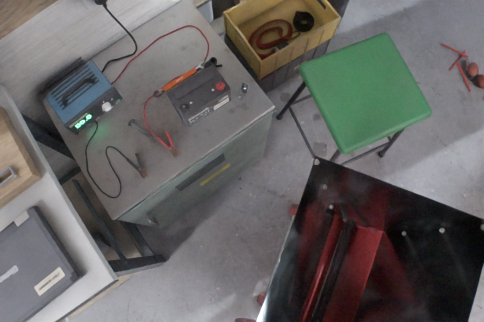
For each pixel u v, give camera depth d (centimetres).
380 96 126.4
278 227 177.8
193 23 119.0
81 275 87.5
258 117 113.0
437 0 201.3
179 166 110.2
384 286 119.9
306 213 103.7
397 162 183.3
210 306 171.1
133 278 173.6
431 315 100.6
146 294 172.2
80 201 163.7
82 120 106.9
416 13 199.5
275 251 175.7
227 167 145.0
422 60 193.9
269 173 182.7
